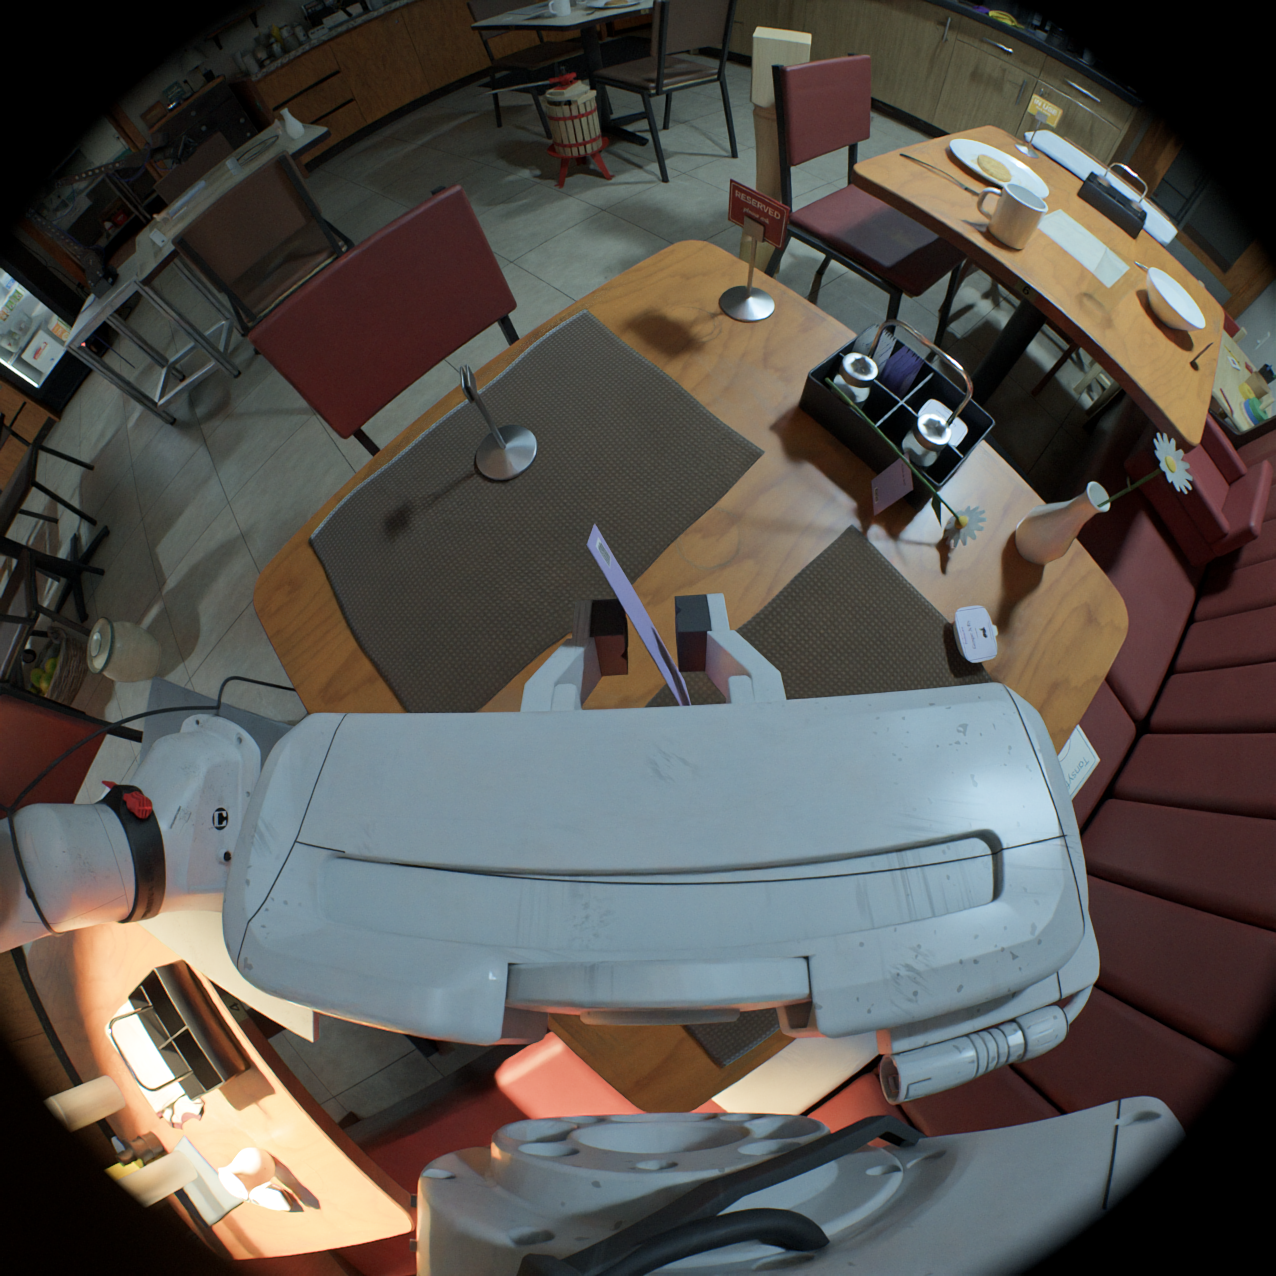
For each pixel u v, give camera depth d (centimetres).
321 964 7.0
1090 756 64.4
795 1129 7.1
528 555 48.8
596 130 143.8
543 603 47.5
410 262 58.9
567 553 48.4
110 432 175.1
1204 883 33.9
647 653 46.0
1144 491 70.6
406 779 10.6
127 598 146.3
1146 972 33.4
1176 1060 20.8
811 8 132.0
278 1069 40.2
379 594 49.5
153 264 84.9
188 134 137.4
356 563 50.6
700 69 124.2
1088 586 42.9
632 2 102.3
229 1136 36.1
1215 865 33.8
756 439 49.6
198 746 39.3
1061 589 43.2
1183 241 118.5
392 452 53.6
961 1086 43.0
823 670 44.0
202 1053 37.9
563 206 164.6
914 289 88.6
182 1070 35.7
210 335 159.2
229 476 150.6
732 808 9.7
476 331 75.5
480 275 67.8
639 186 164.3
